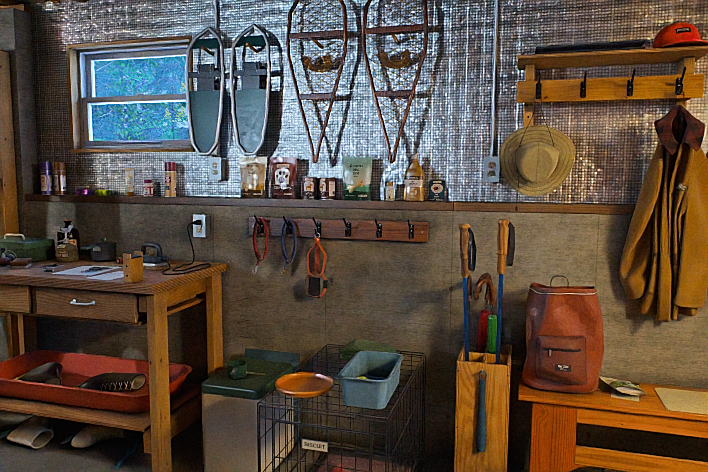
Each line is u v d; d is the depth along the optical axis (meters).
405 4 2.621
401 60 2.573
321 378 2.211
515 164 2.415
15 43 3.137
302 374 2.232
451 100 2.605
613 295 2.385
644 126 2.392
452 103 2.606
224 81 2.835
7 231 3.175
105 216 3.076
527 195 2.433
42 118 3.267
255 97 2.802
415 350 2.654
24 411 2.622
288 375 2.209
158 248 2.691
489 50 2.539
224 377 2.511
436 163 2.654
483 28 2.537
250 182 2.843
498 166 2.525
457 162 2.625
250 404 2.370
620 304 2.381
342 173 2.717
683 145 2.188
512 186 2.446
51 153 3.274
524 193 2.435
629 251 2.287
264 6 2.820
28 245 2.836
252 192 2.844
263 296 2.852
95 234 3.107
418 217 2.589
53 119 3.247
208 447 2.450
